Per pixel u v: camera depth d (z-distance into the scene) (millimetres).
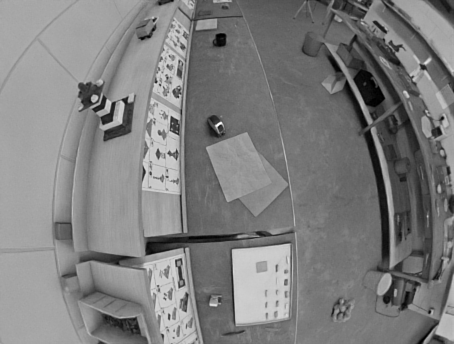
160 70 704
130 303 265
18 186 137
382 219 1467
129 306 251
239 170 743
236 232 691
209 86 862
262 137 784
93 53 318
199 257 669
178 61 850
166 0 546
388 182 1371
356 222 1483
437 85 564
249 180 731
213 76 880
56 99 226
